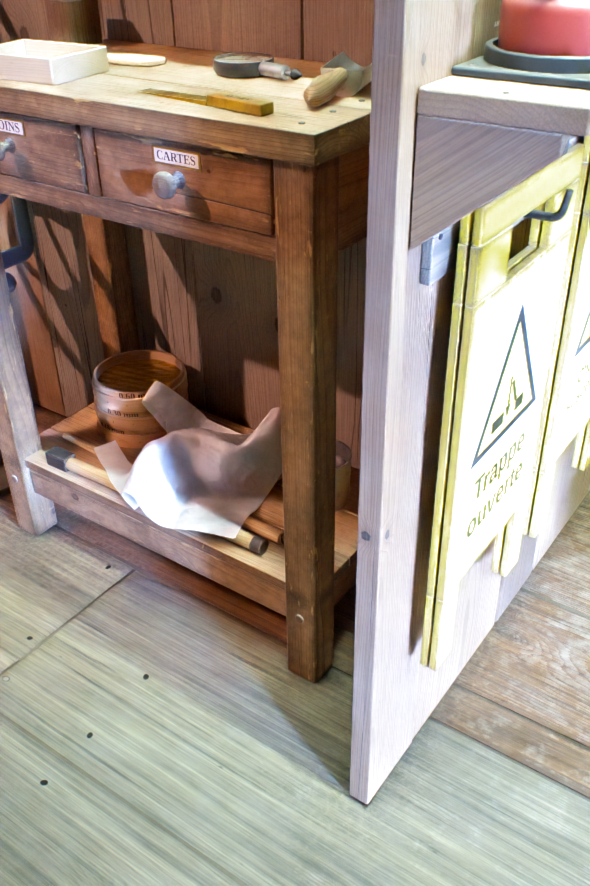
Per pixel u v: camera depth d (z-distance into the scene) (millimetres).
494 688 1375
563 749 1277
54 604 1555
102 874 1131
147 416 1603
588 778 1235
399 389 863
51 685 1400
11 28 1591
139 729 1325
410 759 1269
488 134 692
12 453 1612
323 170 958
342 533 1416
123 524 1528
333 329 1084
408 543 1017
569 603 1533
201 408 1771
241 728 1322
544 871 1124
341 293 1428
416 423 926
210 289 1599
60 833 1181
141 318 1751
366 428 880
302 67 1216
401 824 1183
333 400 1141
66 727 1330
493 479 1057
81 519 1758
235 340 1622
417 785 1233
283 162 959
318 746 1291
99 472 1531
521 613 1511
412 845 1158
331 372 1113
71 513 1776
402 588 1048
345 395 1526
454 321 854
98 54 1191
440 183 735
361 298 1409
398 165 725
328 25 1224
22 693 1387
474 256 809
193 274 1608
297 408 1122
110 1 1429
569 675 1394
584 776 1238
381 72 695
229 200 1032
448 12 714
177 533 1433
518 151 684
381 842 1162
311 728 1319
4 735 1318
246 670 1417
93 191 1167
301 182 957
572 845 1153
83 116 1089
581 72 696
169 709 1355
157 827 1186
